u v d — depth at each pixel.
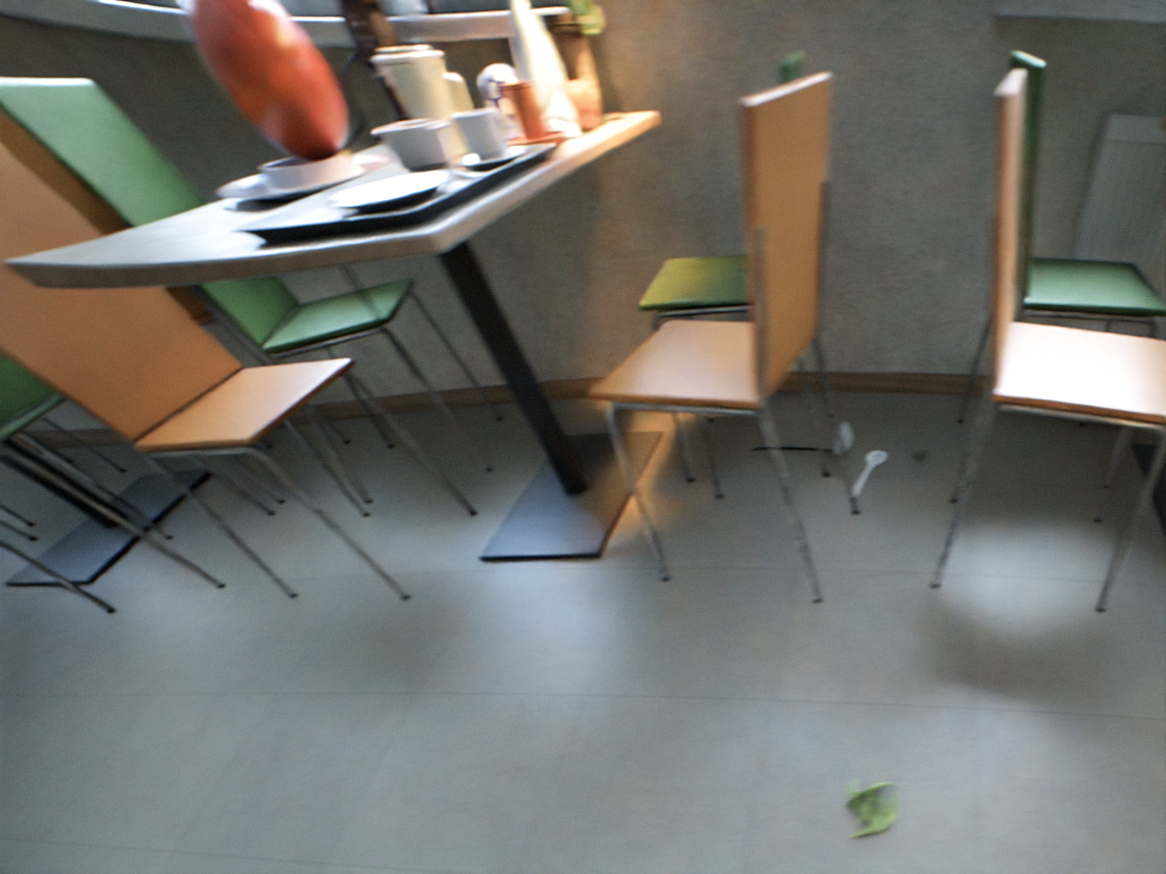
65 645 1.286
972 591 1.283
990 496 1.469
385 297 1.245
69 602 1.379
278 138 0.747
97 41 1.038
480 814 1.009
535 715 1.119
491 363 1.678
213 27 0.666
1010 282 0.862
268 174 0.753
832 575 1.312
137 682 1.206
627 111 1.112
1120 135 1.072
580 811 1.010
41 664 1.252
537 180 0.744
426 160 0.739
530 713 1.122
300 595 1.337
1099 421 0.876
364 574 1.366
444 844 0.979
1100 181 1.155
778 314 0.799
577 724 1.106
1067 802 1.013
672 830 0.990
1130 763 1.053
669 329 1.020
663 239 1.367
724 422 1.682
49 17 0.952
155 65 1.051
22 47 1.061
